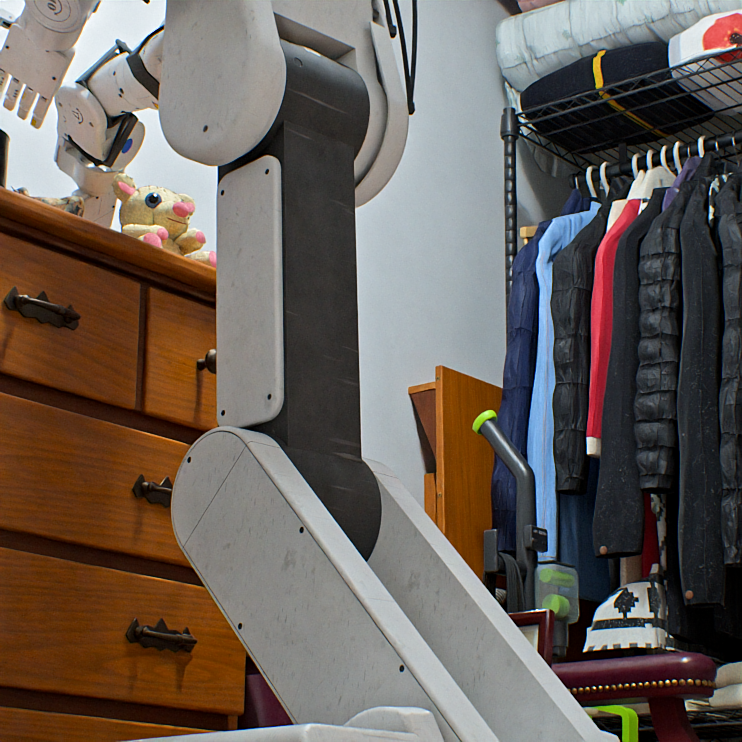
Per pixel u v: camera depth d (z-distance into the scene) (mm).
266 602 1666
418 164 3617
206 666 2307
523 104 3715
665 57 3590
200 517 1757
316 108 1885
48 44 2195
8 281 2155
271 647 1650
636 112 3657
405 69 1952
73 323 2221
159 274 2367
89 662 2157
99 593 2187
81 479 2194
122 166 2580
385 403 3408
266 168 1857
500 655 1664
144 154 3013
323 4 1960
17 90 2318
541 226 3588
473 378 3506
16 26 2221
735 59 3462
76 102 2457
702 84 3539
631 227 3352
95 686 2158
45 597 2121
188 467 1785
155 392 2315
